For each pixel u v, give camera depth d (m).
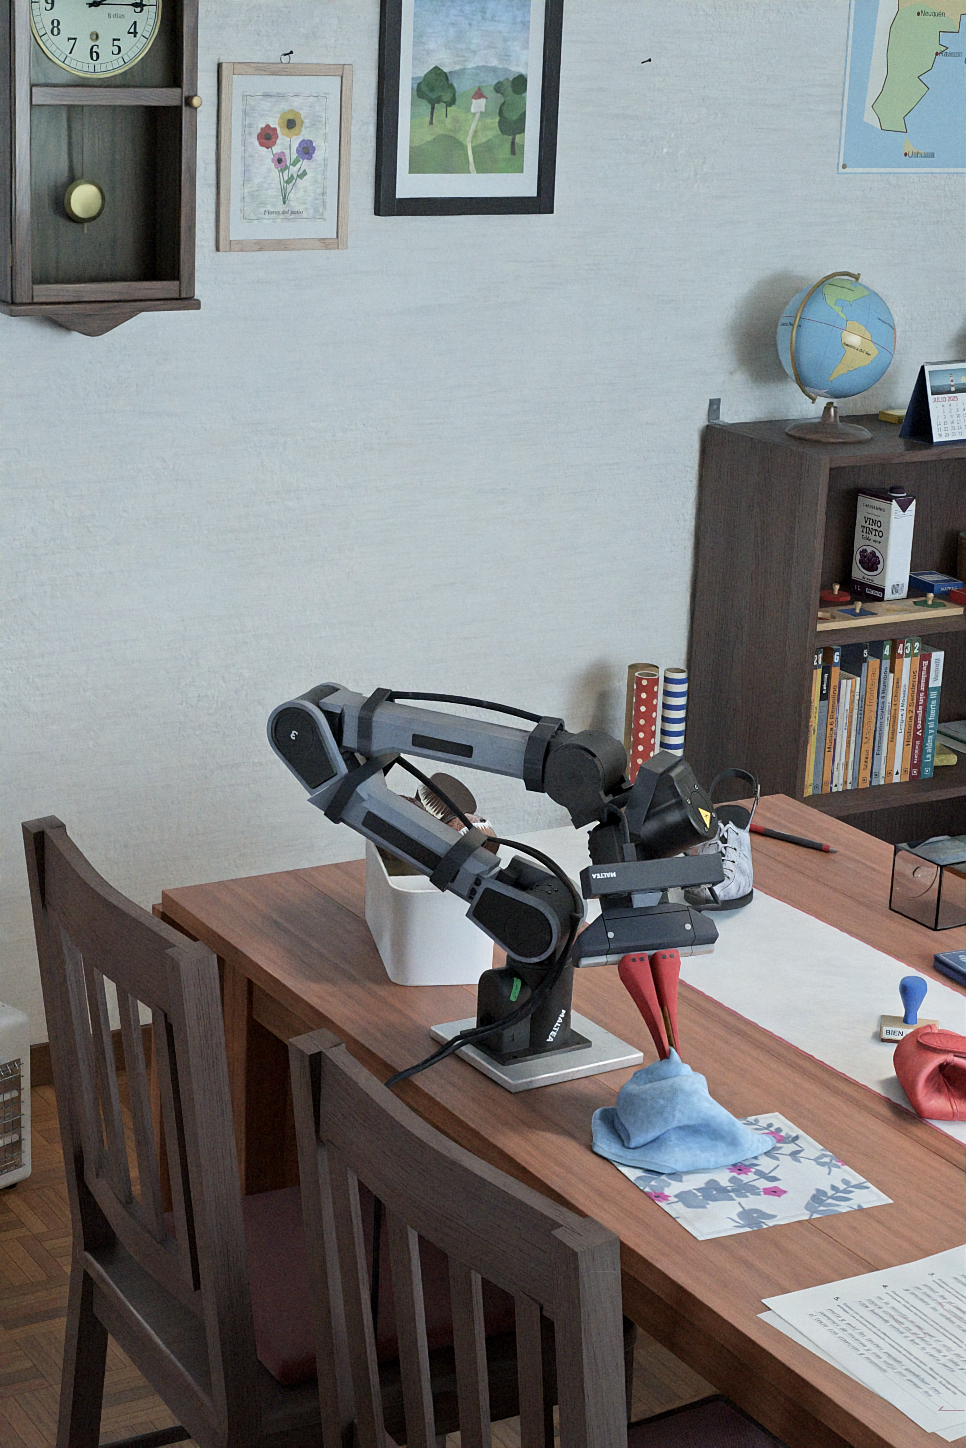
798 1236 2.122
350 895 2.852
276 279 3.986
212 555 4.054
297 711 2.426
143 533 3.983
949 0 4.510
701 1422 2.349
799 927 2.811
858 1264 2.080
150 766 4.095
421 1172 1.901
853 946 2.763
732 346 4.466
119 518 3.955
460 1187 1.862
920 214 4.603
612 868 2.272
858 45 4.435
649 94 4.246
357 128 3.990
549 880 2.440
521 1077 2.376
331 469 4.123
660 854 2.341
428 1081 2.387
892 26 4.462
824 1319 1.990
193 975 2.219
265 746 4.194
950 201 4.631
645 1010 2.299
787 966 2.699
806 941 2.771
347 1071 2.005
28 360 3.813
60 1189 3.788
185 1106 2.278
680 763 2.350
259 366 4.010
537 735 2.366
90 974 2.447
